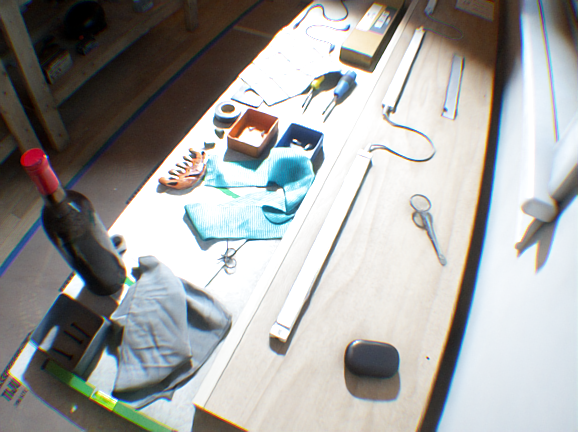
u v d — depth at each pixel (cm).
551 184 45.3
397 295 63.3
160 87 216.6
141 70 225.4
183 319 60.2
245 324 59.5
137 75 222.6
